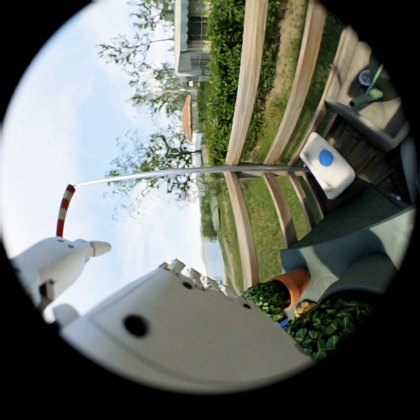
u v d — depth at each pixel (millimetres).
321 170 219
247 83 163
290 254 189
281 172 545
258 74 124
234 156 404
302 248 147
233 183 441
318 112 163
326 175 190
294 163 507
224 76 1009
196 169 426
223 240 6962
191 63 1481
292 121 262
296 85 117
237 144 354
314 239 150
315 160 250
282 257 224
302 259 128
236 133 339
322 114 155
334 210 218
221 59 700
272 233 1656
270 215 1796
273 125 1322
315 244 105
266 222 1918
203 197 12463
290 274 111
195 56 1013
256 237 2332
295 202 1099
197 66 1785
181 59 1103
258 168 449
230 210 4829
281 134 333
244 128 294
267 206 1910
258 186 2350
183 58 1059
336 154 121
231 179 460
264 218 2030
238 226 377
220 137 2048
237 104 270
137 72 5249
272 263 1337
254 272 211
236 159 419
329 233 96
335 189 139
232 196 457
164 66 14975
